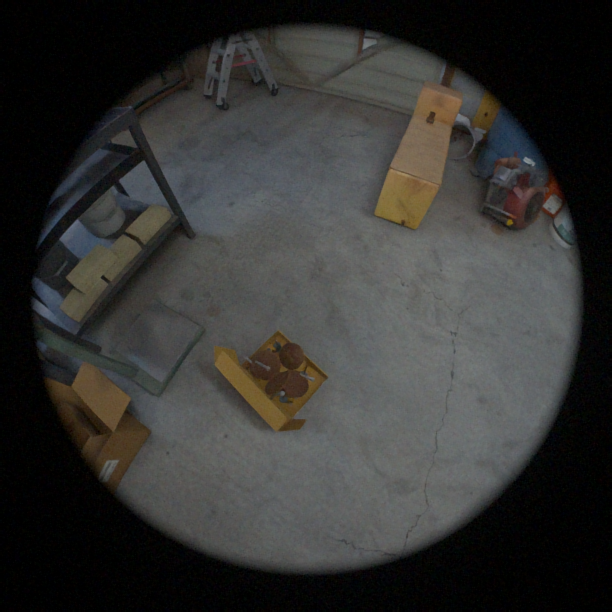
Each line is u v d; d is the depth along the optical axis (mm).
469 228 1578
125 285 1318
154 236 1230
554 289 1372
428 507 868
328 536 824
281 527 838
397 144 2026
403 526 836
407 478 926
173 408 1034
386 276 1378
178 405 1041
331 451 976
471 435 999
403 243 1494
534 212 1416
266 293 1312
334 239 1495
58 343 635
